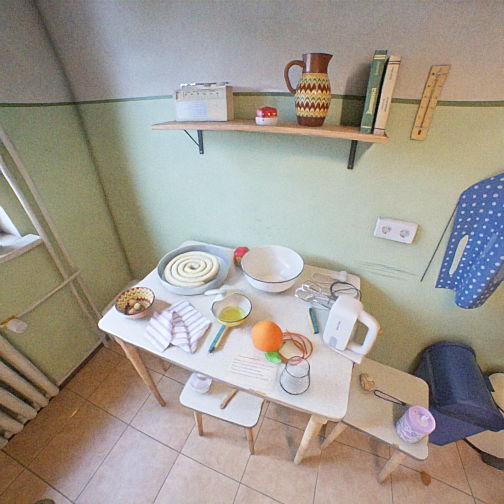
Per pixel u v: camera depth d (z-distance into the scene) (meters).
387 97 0.584
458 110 0.662
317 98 0.665
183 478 1.050
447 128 0.694
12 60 0.903
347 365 0.744
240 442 1.180
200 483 1.036
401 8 0.594
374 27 0.630
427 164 0.770
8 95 0.909
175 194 1.239
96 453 1.121
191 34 0.797
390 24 0.616
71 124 1.142
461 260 0.897
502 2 0.544
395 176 0.831
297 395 0.672
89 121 1.168
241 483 1.037
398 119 0.731
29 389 1.052
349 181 0.905
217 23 0.753
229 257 1.217
